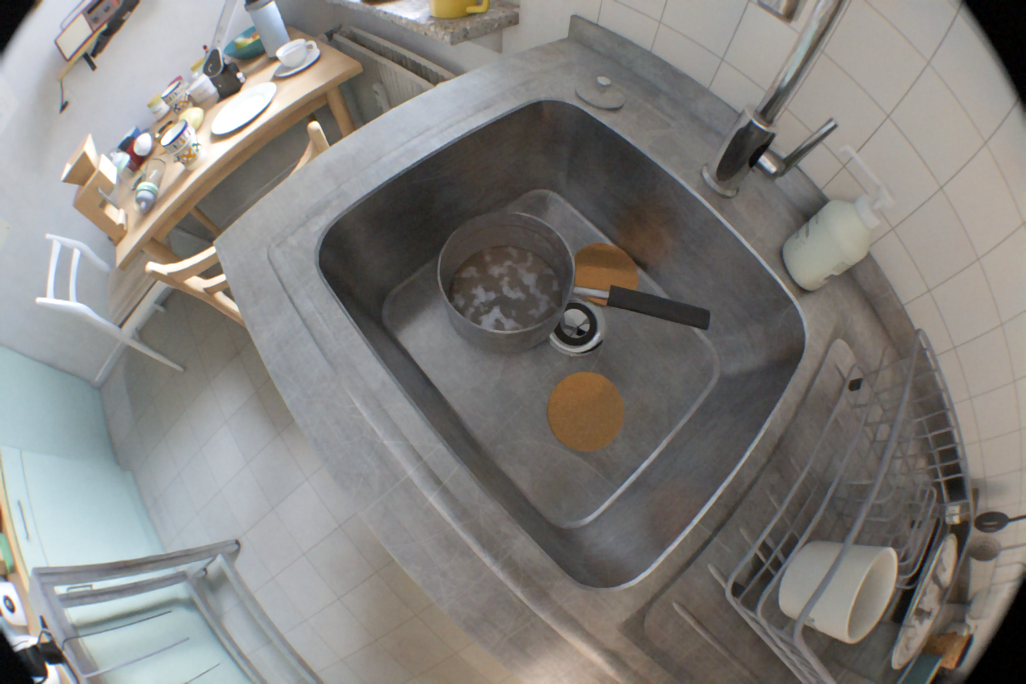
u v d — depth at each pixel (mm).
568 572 248
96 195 396
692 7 265
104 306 970
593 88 381
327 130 1411
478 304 480
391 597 974
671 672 202
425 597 978
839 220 224
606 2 346
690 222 373
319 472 1095
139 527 846
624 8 336
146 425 1107
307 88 643
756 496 255
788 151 313
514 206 533
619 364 462
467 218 488
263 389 1175
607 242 516
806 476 254
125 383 1160
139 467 1044
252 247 323
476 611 229
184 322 1255
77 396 895
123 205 574
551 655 216
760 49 243
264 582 956
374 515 251
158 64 551
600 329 474
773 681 184
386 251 422
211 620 763
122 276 854
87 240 724
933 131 109
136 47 419
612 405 441
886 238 247
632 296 381
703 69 329
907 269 234
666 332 475
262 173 1320
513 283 489
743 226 330
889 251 251
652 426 438
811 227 264
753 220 334
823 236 247
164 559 603
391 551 243
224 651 804
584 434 431
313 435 269
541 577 236
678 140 366
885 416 247
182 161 538
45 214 454
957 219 129
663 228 415
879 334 298
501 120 377
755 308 363
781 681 181
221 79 610
